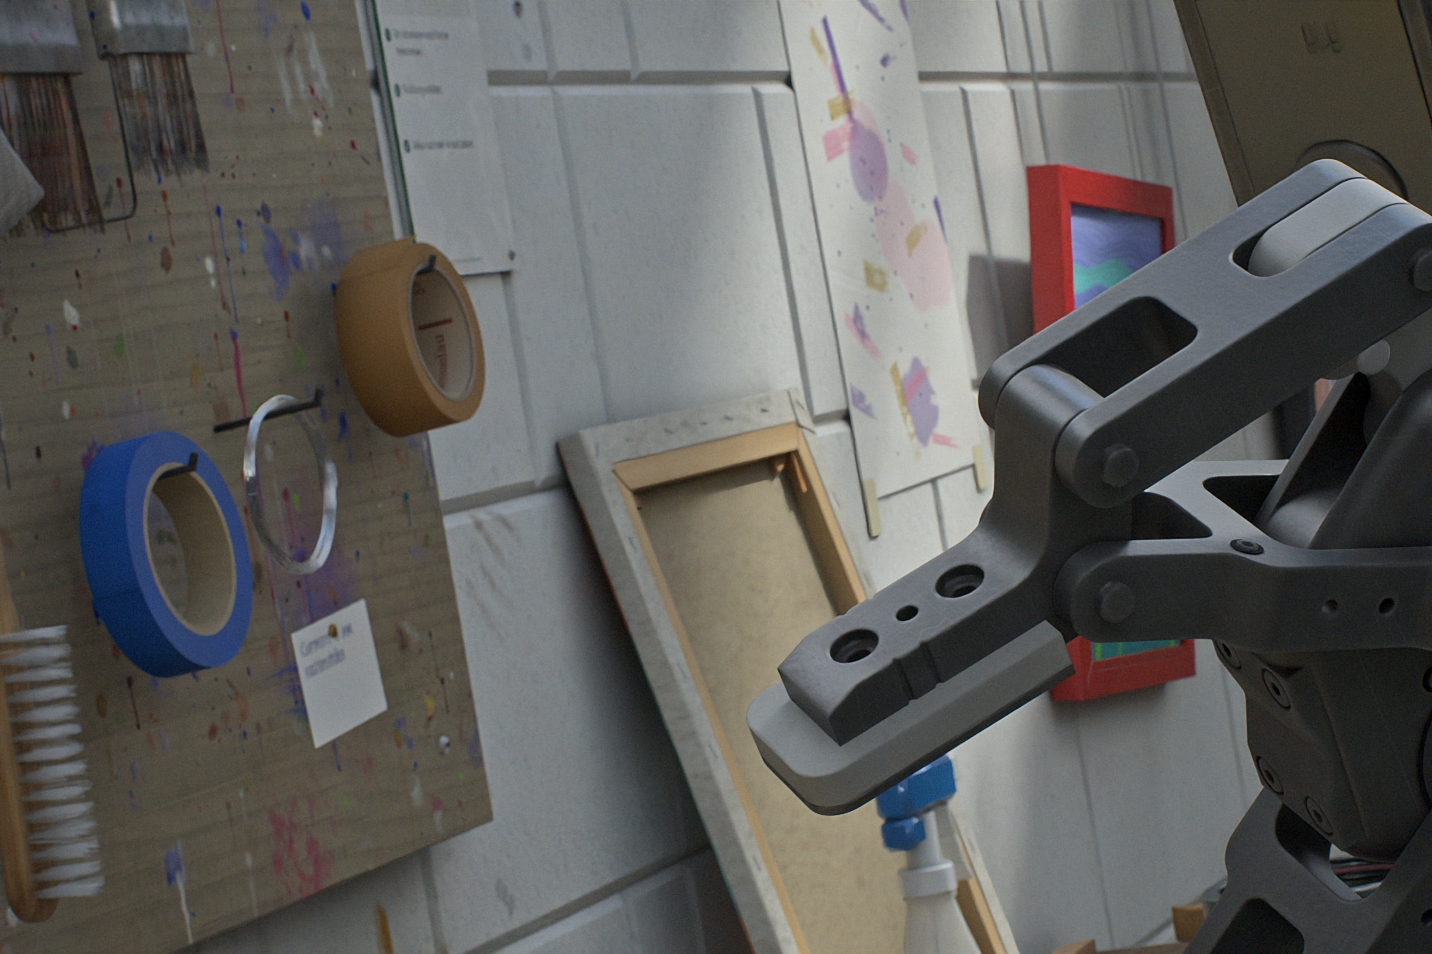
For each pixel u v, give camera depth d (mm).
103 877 1938
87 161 1910
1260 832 590
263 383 2159
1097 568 525
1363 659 553
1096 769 3563
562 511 2582
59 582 1940
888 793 2513
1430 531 550
